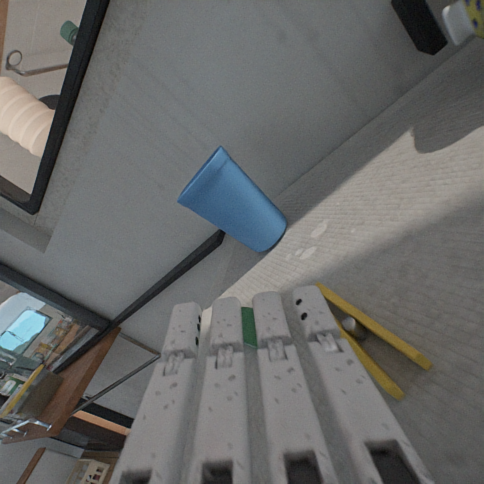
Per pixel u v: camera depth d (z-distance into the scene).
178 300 0.588
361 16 0.229
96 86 0.350
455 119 0.172
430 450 0.084
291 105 0.285
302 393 0.078
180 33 0.261
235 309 0.119
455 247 0.119
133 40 0.307
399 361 0.108
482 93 0.167
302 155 0.320
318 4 0.229
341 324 0.136
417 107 0.217
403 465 0.059
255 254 0.285
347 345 0.094
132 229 0.462
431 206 0.144
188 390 0.089
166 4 0.248
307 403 0.075
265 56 0.260
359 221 0.183
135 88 0.303
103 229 0.475
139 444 0.070
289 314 0.180
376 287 0.139
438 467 0.081
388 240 0.152
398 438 0.062
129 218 0.445
